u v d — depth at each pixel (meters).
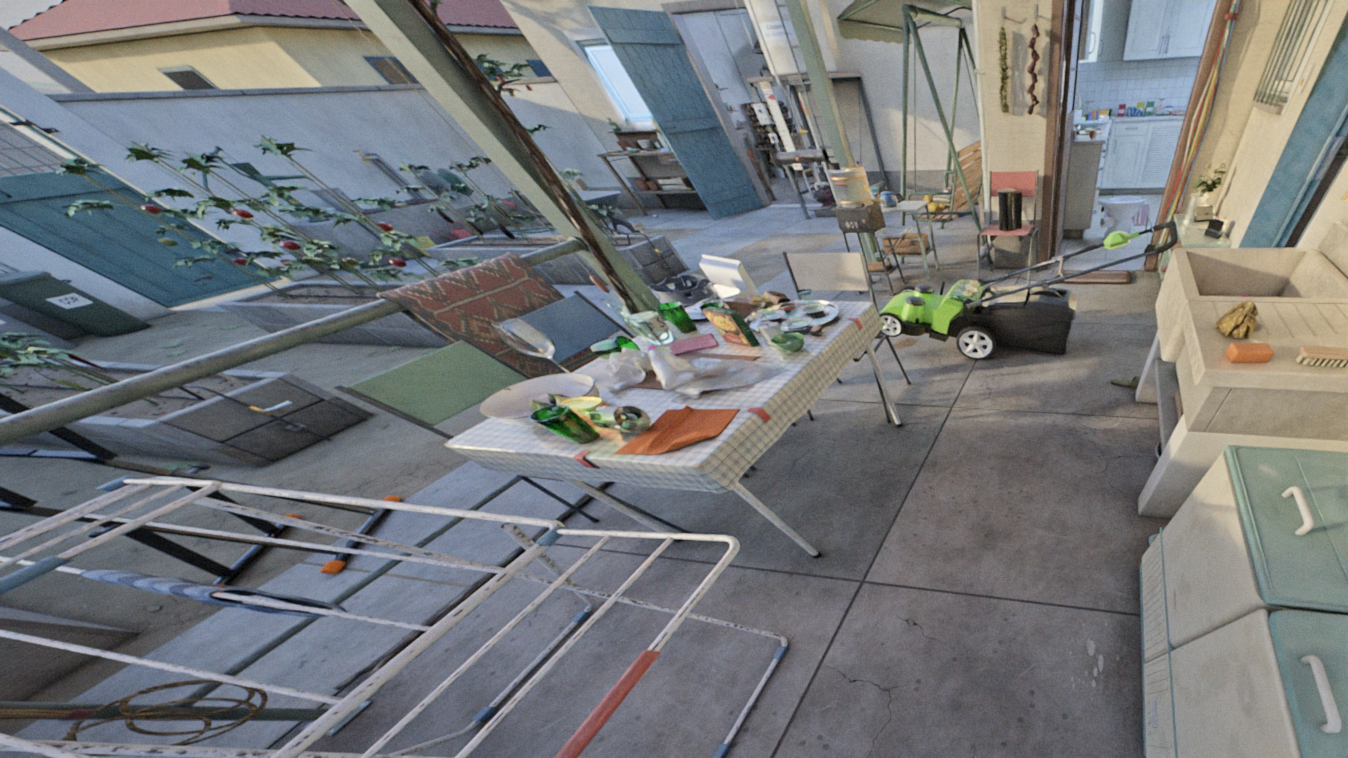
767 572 1.557
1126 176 5.588
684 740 1.166
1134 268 3.713
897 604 1.440
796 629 1.390
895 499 1.801
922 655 1.310
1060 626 1.359
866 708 1.206
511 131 1.371
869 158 5.481
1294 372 0.954
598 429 1.058
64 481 2.130
